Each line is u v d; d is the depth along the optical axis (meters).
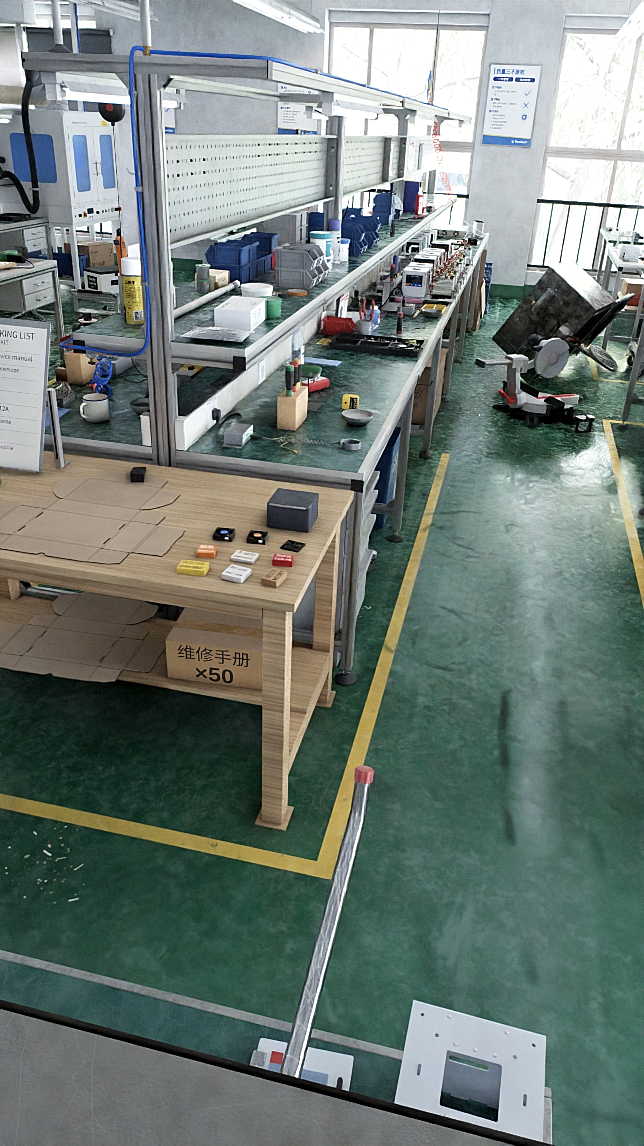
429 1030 0.846
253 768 2.488
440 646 3.121
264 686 2.067
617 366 6.996
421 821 2.327
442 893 2.111
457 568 3.685
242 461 2.576
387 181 5.761
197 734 2.615
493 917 2.053
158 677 2.510
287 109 9.403
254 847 2.218
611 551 3.904
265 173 3.327
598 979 1.914
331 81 2.678
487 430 5.414
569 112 14.499
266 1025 1.000
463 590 3.510
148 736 2.596
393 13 8.871
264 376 3.327
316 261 3.319
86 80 2.404
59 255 8.888
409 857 2.210
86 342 2.507
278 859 2.184
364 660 3.018
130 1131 0.121
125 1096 0.125
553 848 2.260
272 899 2.072
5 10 9.011
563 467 4.869
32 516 2.221
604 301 6.300
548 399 5.608
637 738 2.691
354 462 2.580
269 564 2.044
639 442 5.332
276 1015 1.803
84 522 2.202
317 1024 1.789
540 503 4.377
